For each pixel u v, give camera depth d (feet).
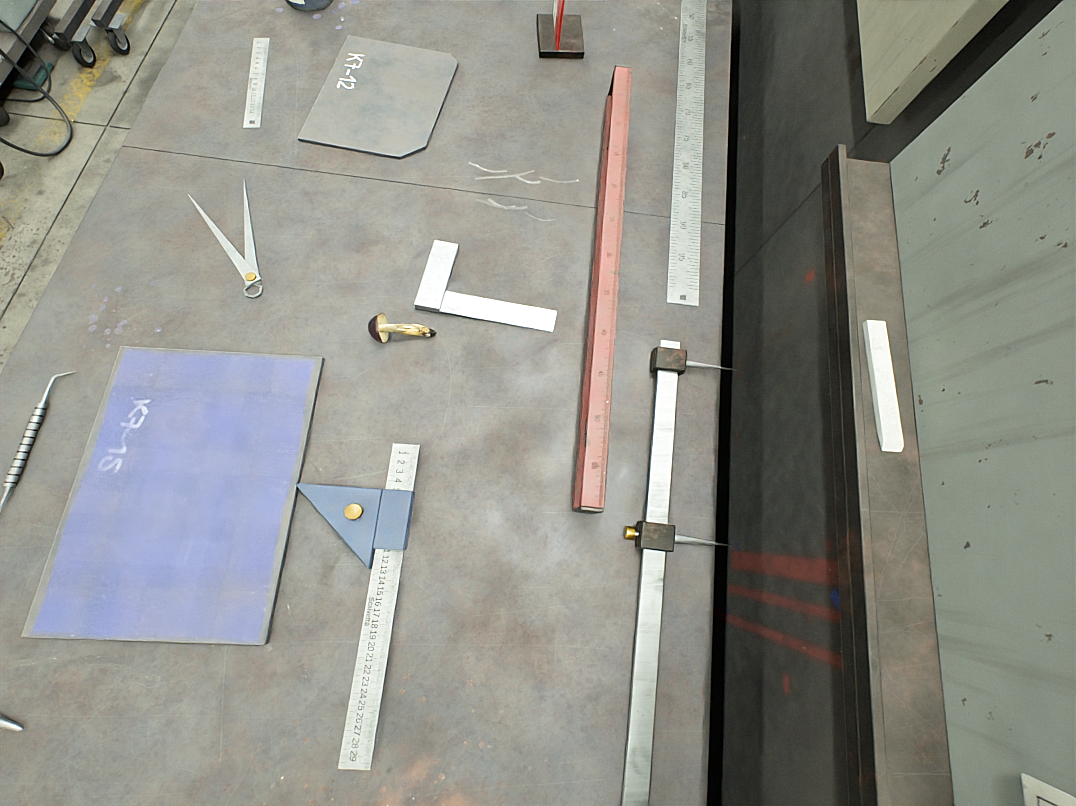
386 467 1.722
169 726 1.454
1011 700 0.788
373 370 1.831
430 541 1.652
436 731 1.483
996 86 1.008
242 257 1.934
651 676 1.525
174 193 2.027
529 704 1.518
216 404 1.732
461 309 1.903
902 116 1.436
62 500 1.634
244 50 2.287
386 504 1.626
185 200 2.019
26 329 1.813
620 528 1.697
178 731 1.451
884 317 1.150
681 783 1.473
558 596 1.619
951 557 0.933
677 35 2.460
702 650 1.590
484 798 1.437
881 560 0.976
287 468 1.675
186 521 1.606
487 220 2.062
